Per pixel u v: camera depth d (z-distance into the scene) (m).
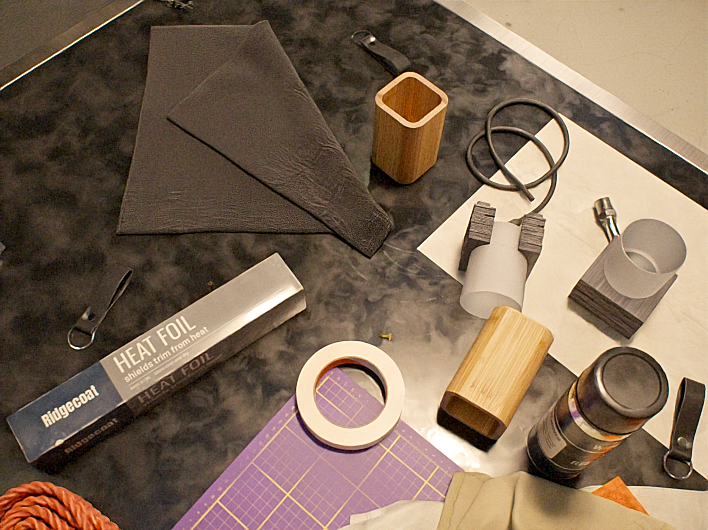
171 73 0.975
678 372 0.777
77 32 1.016
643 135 0.940
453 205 0.881
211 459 0.724
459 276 0.831
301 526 0.691
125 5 1.045
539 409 0.755
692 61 2.130
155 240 0.850
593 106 0.963
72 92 0.961
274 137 0.917
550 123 0.947
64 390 0.701
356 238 0.846
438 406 0.755
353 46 1.011
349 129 0.937
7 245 0.843
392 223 0.851
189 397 0.756
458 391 0.692
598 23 2.203
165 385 0.727
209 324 0.739
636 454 0.733
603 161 0.917
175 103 0.950
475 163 0.913
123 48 1.002
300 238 0.854
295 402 0.752
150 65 0.981
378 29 1.029
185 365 0.721
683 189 0.898
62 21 2.000
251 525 0.691
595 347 0.790
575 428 0.600
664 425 0.748
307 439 0.733
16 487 0.708
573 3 2.245
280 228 0.855
